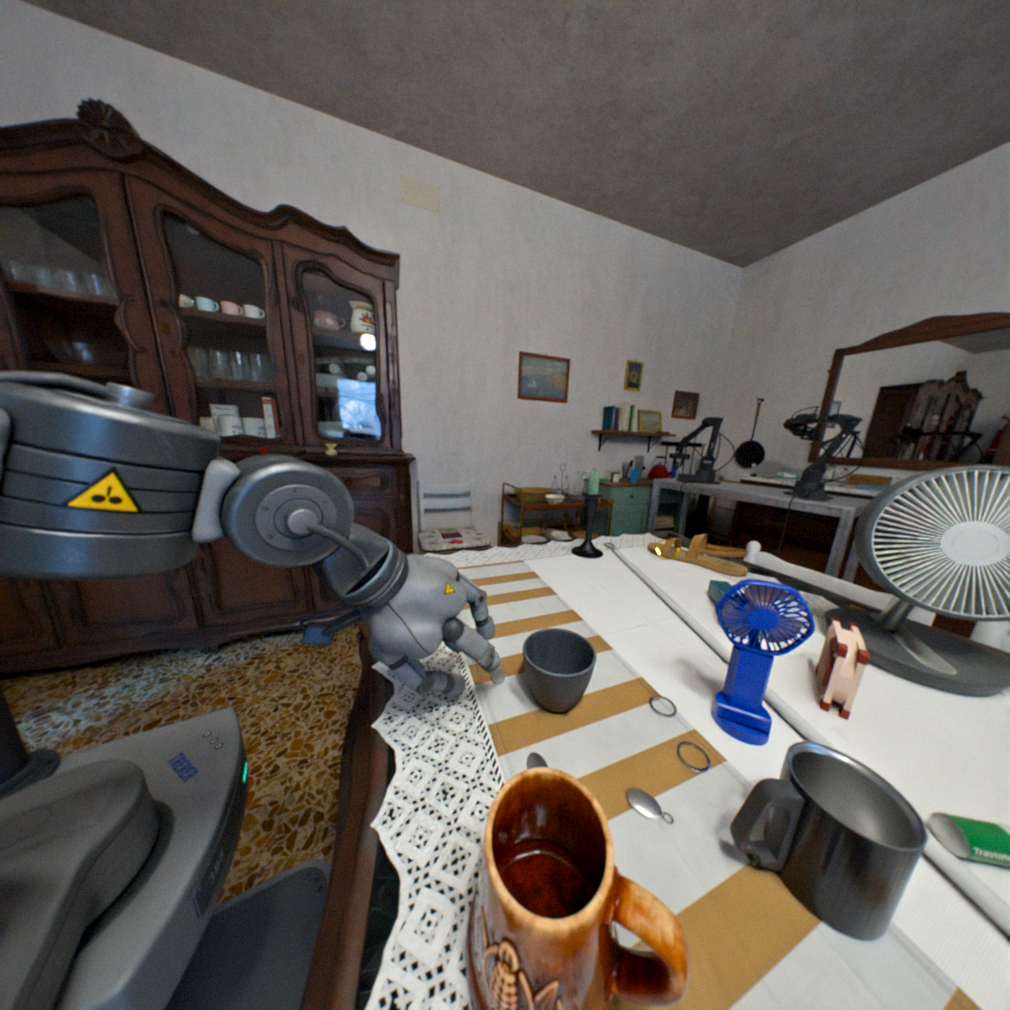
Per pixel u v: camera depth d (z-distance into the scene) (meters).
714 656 0.488
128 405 0.155
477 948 0.178
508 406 2.277
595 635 0.526
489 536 2.453
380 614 0.264
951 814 0.266
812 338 2.347
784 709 0.376
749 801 0.234
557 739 0.340
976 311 1.688
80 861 0.253
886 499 0.454
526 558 0.857
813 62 1.291
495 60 1.331
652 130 1.598
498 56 1.317
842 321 2.188
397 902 0.218
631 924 0.154
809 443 2.393
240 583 1.530
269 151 1.543
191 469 0.164
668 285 2.543
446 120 1.593
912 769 0.325
